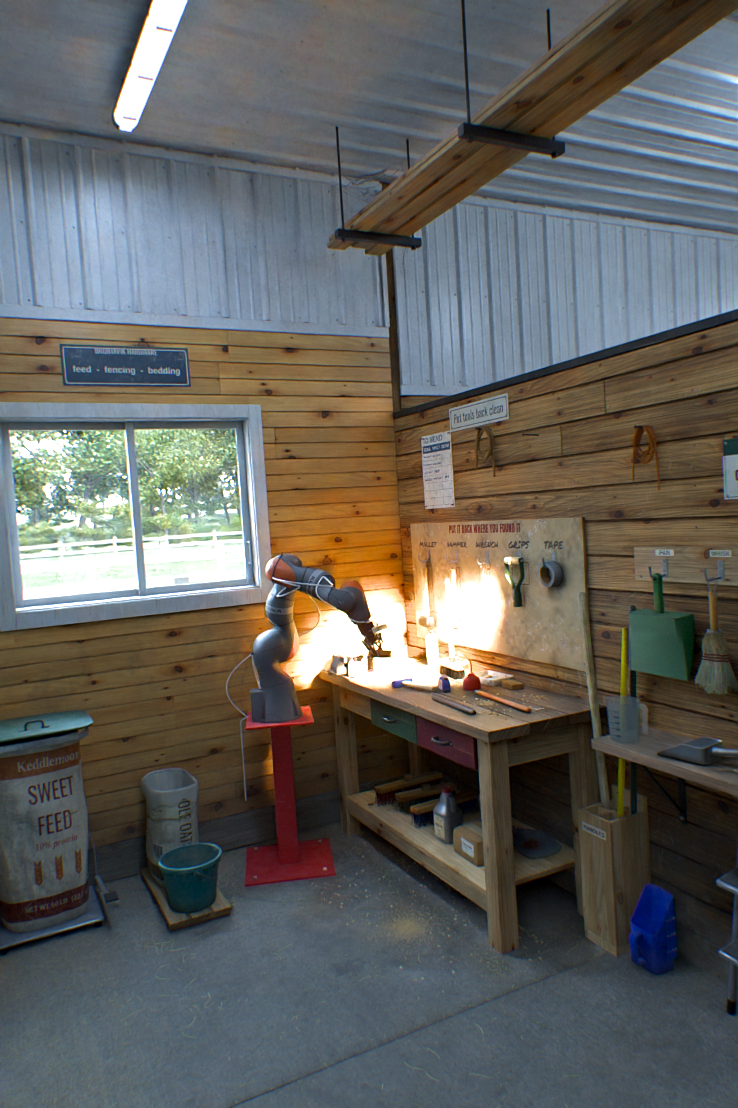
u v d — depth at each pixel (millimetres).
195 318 4121
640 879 3108
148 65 3105
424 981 2975
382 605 4656
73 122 3720
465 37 2953
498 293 4991
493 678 3918
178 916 3494
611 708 3253
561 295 5219
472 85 3622
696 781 2546
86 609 3891
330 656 4510
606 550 3207
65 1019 2894
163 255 4045
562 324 5227
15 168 3735
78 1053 2703
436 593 4362
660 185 4940
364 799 4277
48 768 3470
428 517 4408
